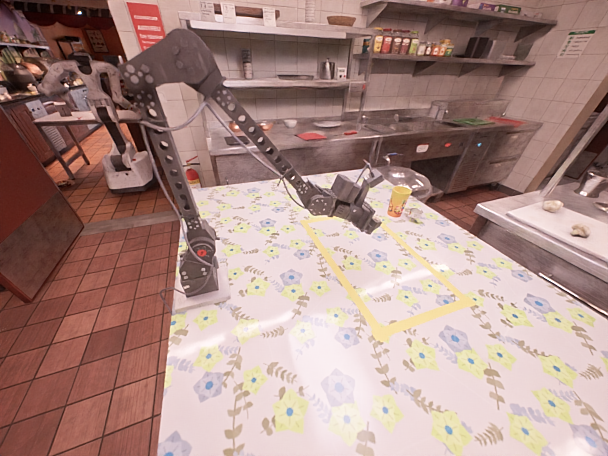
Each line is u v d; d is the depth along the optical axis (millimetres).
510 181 3073
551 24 2388
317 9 1834
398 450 410
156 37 1567
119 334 1418
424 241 907
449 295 693
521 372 521
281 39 1863
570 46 2351
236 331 584
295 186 567
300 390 482
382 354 546
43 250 1746
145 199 2796
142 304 1595
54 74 2285
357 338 577
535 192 1110
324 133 1965
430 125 2318
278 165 521
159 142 421
